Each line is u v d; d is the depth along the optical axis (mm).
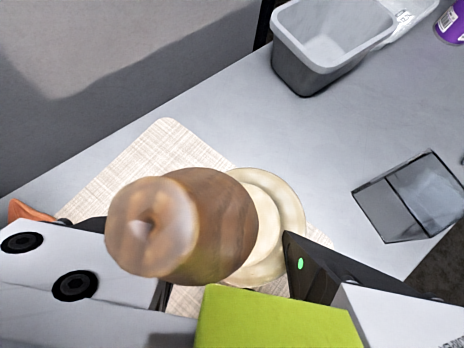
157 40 461
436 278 1288
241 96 409
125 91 507
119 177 349
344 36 433
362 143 393
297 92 408
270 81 423
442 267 1309
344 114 410
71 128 492
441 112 424
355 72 442
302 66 357
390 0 512
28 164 493
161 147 369
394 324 64
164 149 368
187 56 542
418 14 483
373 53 460
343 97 421
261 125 393
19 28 315
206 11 481
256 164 370
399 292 81
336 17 428
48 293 52
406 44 473
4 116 389
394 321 65
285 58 379
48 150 498
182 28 476
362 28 404
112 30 393
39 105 412
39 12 315
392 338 61
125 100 526
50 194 337
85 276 57
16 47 329
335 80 433
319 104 414
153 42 459
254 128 390
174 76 565
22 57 342
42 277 56
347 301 69
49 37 344
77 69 406
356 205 358
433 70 455
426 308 72
